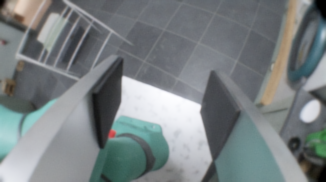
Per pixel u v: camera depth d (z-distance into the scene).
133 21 1.783
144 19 1.734
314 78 0.374
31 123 0.151
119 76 0.067
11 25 2.212
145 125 0.512
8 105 1.639
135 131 0.438
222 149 0.052
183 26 1.557
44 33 2.297
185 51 1.508
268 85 0.927
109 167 0.272
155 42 1.632
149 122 0.509
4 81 2.522
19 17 3.555
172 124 0.493
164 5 1.681
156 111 0.517
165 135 0.495
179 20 1.584
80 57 1.993
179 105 0.496
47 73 2.263
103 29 1.932
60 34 1.900
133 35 1.743
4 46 2.294
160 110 0.513
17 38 2.552
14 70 2.836
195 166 0.447
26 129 0.145
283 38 0.914
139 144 0.369
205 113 0.071
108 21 1.931
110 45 1.833
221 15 1.438
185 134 0.475
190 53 1.488
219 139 0.052
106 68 0.054
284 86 0.731
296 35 0.642
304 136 0.345
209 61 1.416
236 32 1.364
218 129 0.054
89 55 1.933
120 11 1.893
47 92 2.176
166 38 1.598
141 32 1.713
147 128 0.508
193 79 1.441
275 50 1.124
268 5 1.266
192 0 1.574
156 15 1.690
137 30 1.737
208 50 1.434
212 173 1.243
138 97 0.546
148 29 1.690
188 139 0.469
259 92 1.139
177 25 1.582
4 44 2.205
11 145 0.128
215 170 1.240
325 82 0.284
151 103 0.527
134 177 0.315
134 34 1.741
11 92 2.757
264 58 1.239
